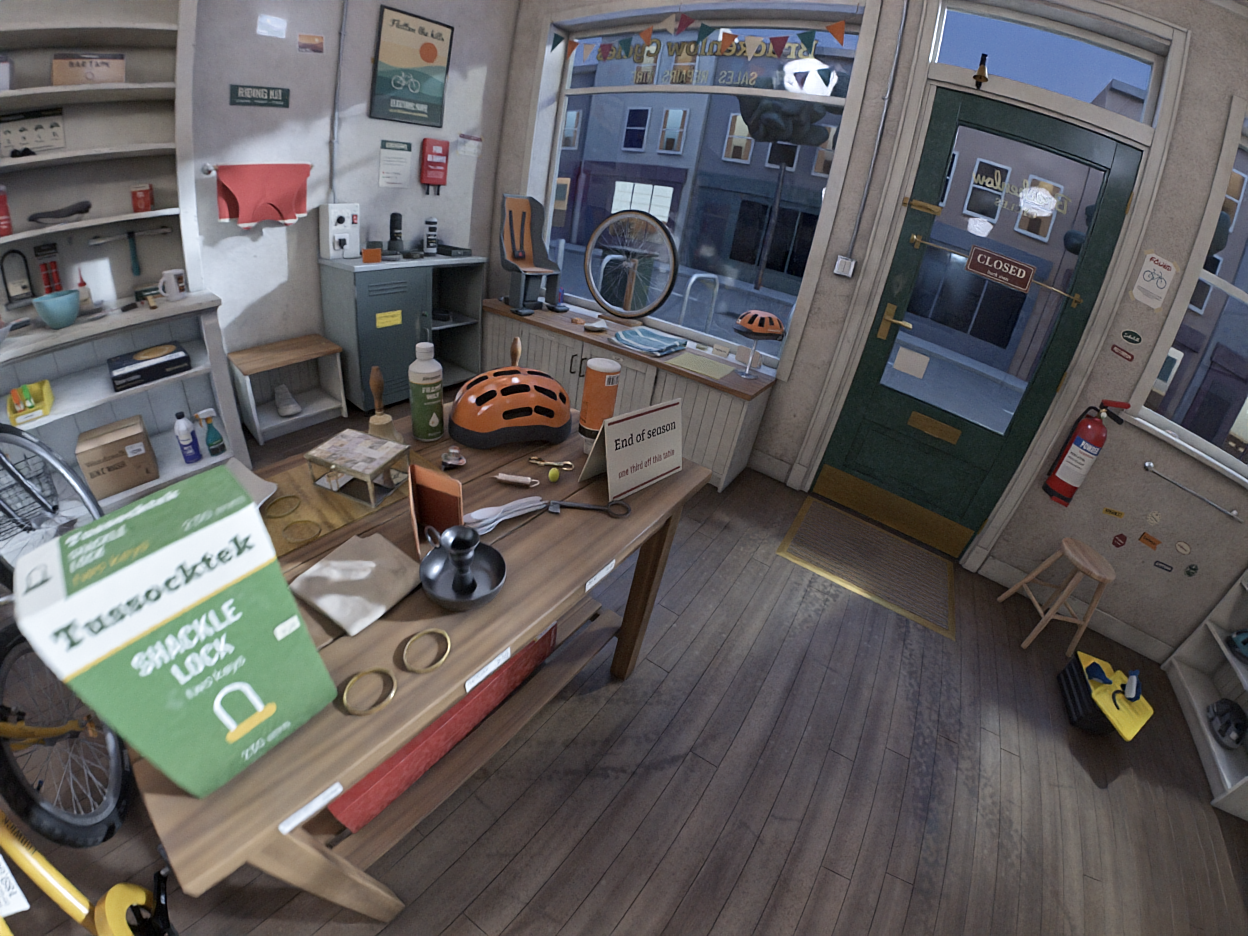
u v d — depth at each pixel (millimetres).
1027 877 703
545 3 2062
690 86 2034
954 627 1578
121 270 1255
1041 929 571
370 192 2142
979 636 1542
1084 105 991
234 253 1686
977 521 1876
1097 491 1476
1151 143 885
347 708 382
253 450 1877
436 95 2119
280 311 2026
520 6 2151
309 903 575
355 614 478
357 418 2316
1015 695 1273
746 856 832
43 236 909
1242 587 1029
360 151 1968
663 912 711
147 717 207
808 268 1950
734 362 2369
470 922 637
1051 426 1532
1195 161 798
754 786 996
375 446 695
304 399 2231
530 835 828
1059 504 1605
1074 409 1458
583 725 1102
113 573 178
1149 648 1412
